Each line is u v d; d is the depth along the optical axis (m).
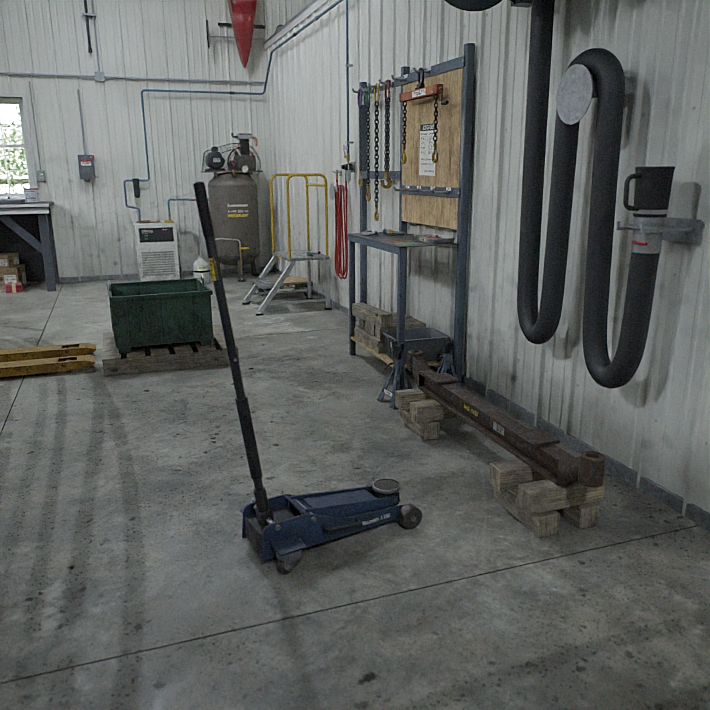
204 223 2.000
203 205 1.983
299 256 6.507
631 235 2.796
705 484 2.553
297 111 7.419
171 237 8.099
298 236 7.876
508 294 3.727
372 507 2.536
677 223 2.531
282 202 8.397
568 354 3.271
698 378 2.537
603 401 3.032
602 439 3.066
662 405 2.722
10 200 7.385
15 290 7.687
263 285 6.441
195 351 5.074
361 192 5.559
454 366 4.268
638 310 2.517
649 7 2.582
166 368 4.642
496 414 2.965
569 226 2.948
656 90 2.597
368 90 5.083
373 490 2.663
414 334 4.451
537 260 3.202
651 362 2.731
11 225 7.479
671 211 2.559
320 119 6.661
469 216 4.050
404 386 4.006
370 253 5.695
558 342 3.338
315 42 6.572
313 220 7.234
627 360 2.593
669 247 2.593
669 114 2.543
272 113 8.528
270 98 8.508
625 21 2.714
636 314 2.525
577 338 3.183
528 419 3.624
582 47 2.969
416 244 4.016
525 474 2.685
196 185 1.963
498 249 3.780
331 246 6.712
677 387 2.639
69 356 4.688
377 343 4.454
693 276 2.514
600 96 2.576
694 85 2.428
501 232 3.735
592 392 3.128
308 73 6.871
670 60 2.519
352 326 4.924
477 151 3.871
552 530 2.504
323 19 6.283
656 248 2.446
